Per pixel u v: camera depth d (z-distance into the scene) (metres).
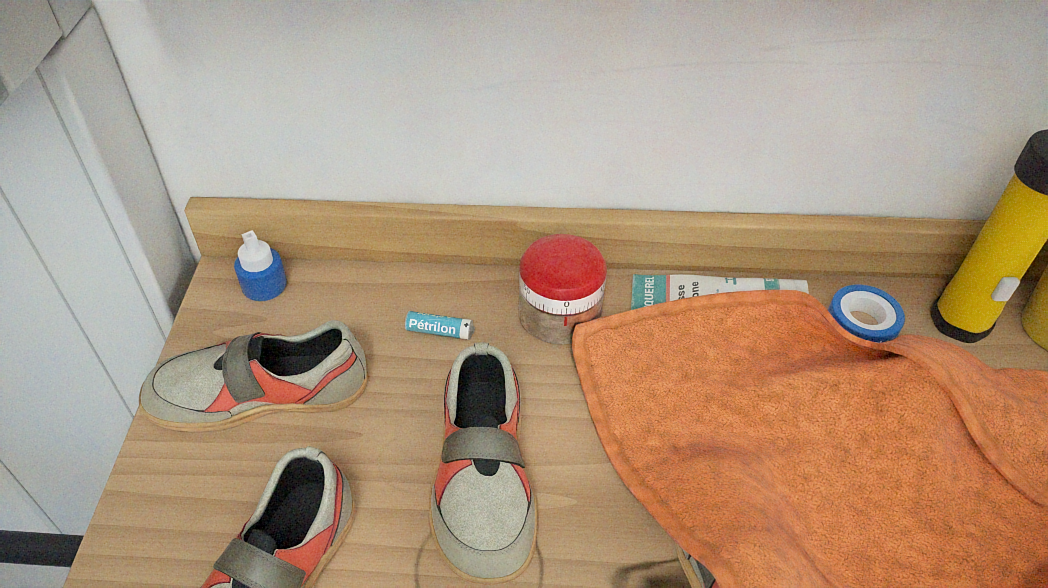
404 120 0.578
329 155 0.602
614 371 0.576
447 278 0.643
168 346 0.593
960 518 0.502
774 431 0.543
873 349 0.567
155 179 0.608
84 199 0.554
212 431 0.544
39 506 0.875
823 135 0.577
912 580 0.474
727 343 0.597
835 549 0.488
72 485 0.841
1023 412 0.525
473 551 0.462
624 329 0.598
